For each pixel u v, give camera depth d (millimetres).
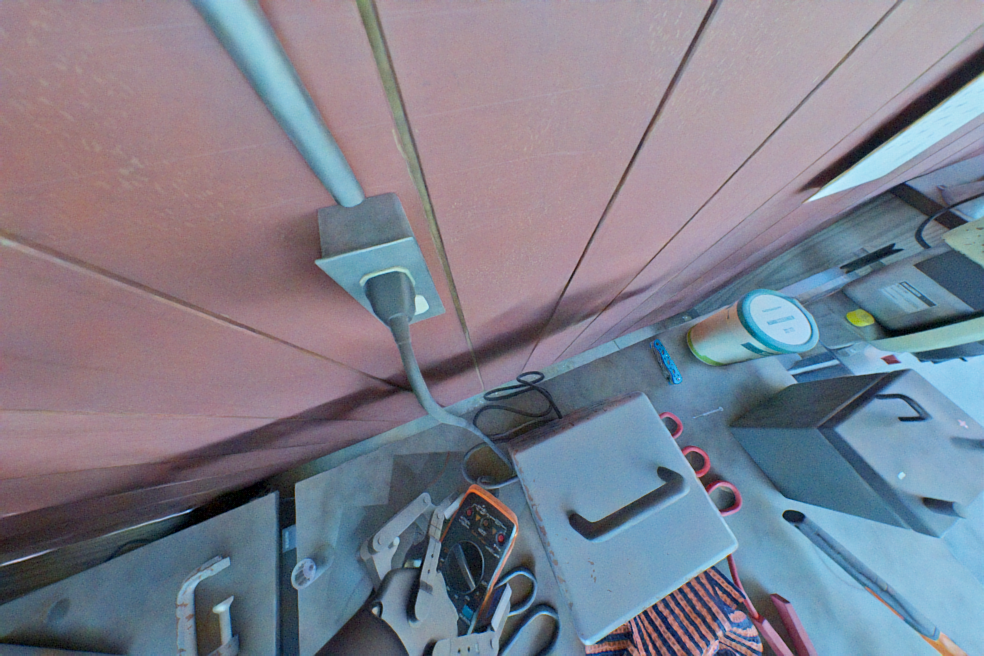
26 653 302
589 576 243
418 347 411
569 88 148
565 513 265
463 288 302
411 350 145
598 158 203
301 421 523
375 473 402
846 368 608
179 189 121
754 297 405
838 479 320
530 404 455
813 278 724
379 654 121
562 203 235
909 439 300
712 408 459
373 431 1006
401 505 384
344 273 146
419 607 154
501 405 447
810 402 383
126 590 336
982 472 286
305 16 92
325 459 1089
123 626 321
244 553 355
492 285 322
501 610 198
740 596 338
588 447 293
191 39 87
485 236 235
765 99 216
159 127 102
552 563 251
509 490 396
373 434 1078
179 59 90
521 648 321
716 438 437
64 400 215
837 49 198
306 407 460
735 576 347
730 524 383
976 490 278
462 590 206
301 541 363
